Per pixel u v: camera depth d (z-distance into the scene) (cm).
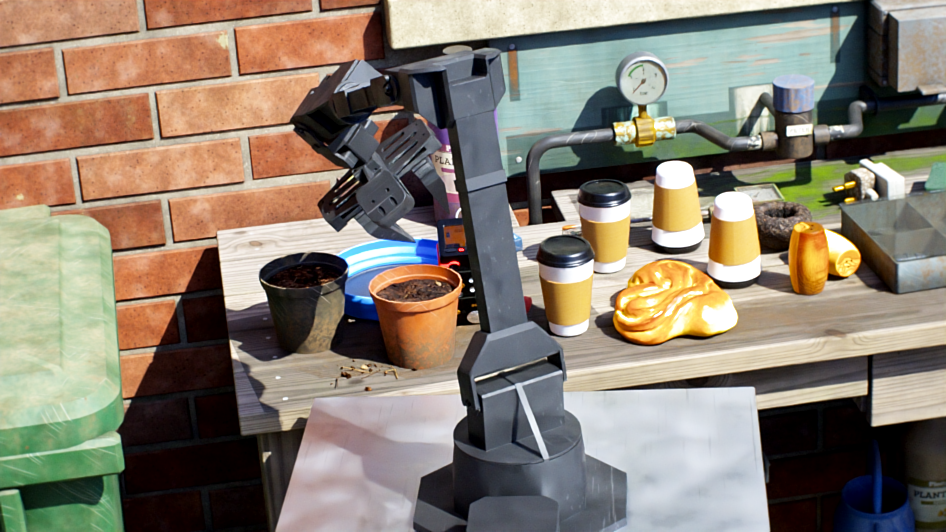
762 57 281.6
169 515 298.6
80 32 268.7
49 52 269.0
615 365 236.1
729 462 210.2
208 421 293.3
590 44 277.3
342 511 206.7
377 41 275.1
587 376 235.7
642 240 267.5
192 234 282.0
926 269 246.9
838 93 285.3
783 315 244.8
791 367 243.4
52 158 275.3
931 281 247.7
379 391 234.3
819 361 243.6
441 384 234.8
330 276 245.6
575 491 200.5
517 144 281.5
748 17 279.0
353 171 227.5
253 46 272.9
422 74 192.2
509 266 197.1
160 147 276.7
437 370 238.0
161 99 273.9
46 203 277.3
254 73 274.8
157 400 291.4
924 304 244.8
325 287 239.9
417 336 236.2
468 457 199.0
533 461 196.8
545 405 200.8
